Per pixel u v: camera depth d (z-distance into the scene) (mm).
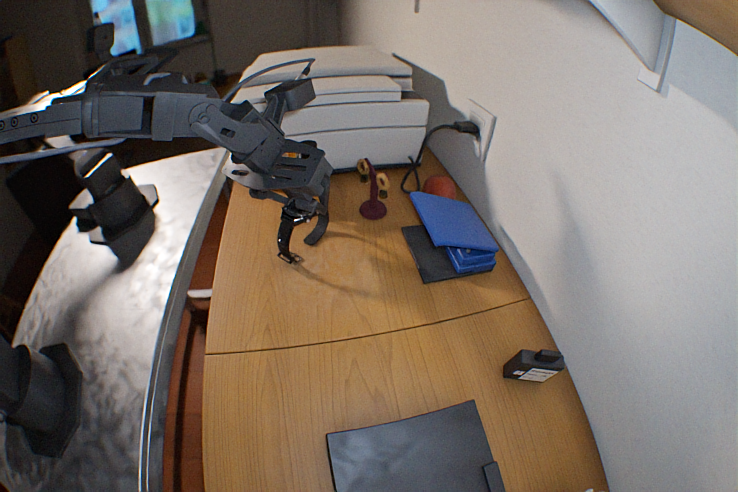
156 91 158
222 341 319
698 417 76
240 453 230
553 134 274
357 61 527
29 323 300
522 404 259
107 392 258
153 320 344
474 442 211
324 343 323
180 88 176
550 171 296
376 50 661
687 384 103
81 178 382
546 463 205
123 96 145
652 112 130
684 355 115
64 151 127
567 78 222
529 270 368
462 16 373
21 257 1447
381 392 282
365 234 444
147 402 265
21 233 1532
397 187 530
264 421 257
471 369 295
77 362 277
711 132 71
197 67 1664
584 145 230
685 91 84
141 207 515
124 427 232
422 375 294
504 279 382
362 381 291
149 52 289
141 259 424
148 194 548
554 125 268
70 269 402
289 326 337
